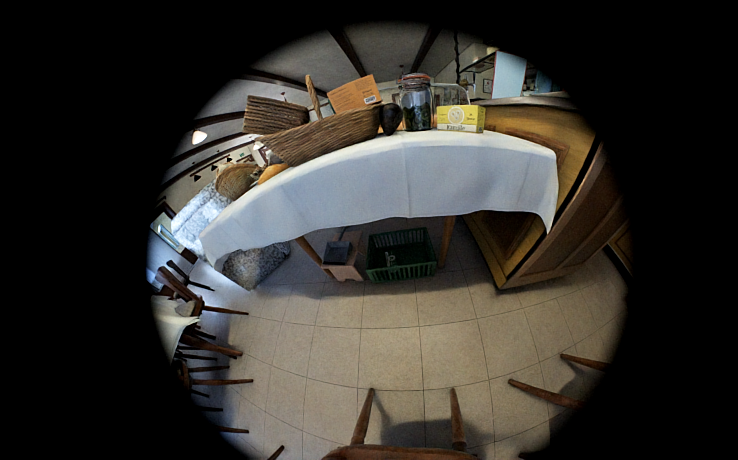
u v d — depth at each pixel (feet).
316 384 1.811
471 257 2.934
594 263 1.889
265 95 4.454
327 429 1.299
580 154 0.401
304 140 0.795
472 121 0.768
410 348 2.069
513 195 0.940
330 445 1.112
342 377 1.883
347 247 2.711
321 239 4.280
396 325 2.351
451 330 2.123
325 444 1.117
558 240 1.053
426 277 2.839
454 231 3.514
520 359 1.515
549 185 0.764
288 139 0.739
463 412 1.284
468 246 3.137
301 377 1.889
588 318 1.332
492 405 1.228
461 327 2.115
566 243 1.080
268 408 1.430
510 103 0.748
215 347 1.536
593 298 1.477
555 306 1.790
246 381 1.622
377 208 1.162
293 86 4.837
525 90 2.771
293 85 4.709
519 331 1.791
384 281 2.873
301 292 3.112
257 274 3.368
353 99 0.726
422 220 3.985
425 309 2.441
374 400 1.612
